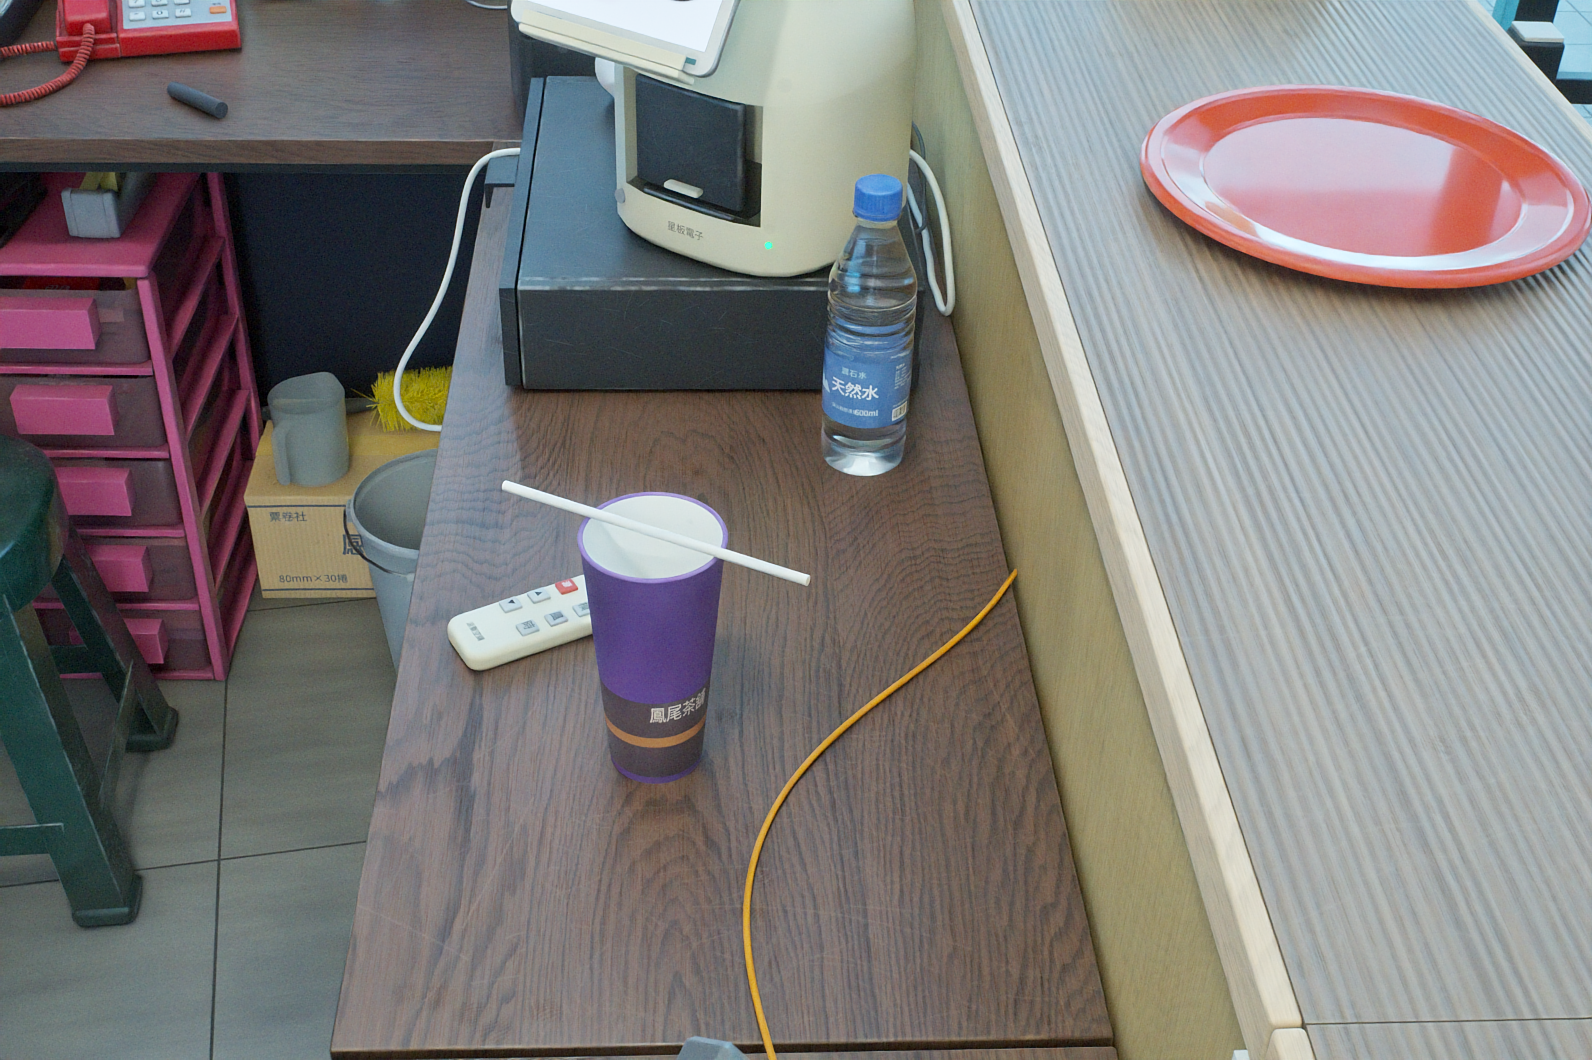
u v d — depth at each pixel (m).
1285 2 1.416
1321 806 0.733
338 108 1.974
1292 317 1.037
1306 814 0.729
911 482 1.459
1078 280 1.063
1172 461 0.921
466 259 2.599
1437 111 1.223
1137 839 1.008
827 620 1.322
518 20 1.360
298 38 2.120
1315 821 0.726
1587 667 0.804
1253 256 1.065
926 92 1.870
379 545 2.274
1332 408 0.963
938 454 1.491
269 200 2.534
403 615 2.348
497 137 1.929
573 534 1.393
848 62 1.418
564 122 1.727
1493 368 1.000
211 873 2.186
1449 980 0.665
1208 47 1.341
